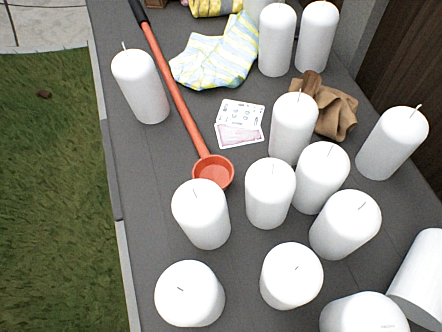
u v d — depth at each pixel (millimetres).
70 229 1063
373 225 339
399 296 366
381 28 630
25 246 1035
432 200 490
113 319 924
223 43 621
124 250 1027
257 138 548
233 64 616
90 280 979
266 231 463
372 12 599
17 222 1076
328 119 514
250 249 450
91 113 1307
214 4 688
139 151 535
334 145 390
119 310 936
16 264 1007
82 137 1255
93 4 738
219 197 356
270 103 590
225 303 414
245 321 403
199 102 591
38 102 1343
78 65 1462
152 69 477
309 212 467
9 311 945
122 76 460
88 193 1130
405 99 634
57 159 1203
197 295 299
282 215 423
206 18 718
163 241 456
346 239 344
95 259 997
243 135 552
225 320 404
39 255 1019
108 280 979
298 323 402
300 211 476
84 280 979
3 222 1077
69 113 1297
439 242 390
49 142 1243
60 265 1003
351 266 438
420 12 532
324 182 373
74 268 998
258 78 623
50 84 1378
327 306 393
